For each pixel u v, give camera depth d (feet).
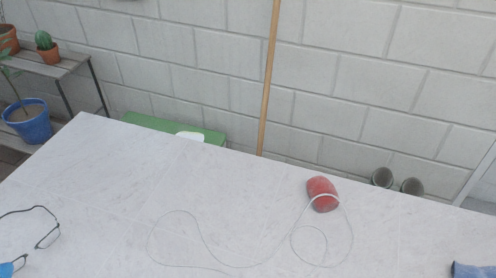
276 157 5.628
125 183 2.885
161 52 5.059
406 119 4.311
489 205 5.618
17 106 5.108
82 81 6.181
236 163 3.049
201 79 5.118
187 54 4.907
